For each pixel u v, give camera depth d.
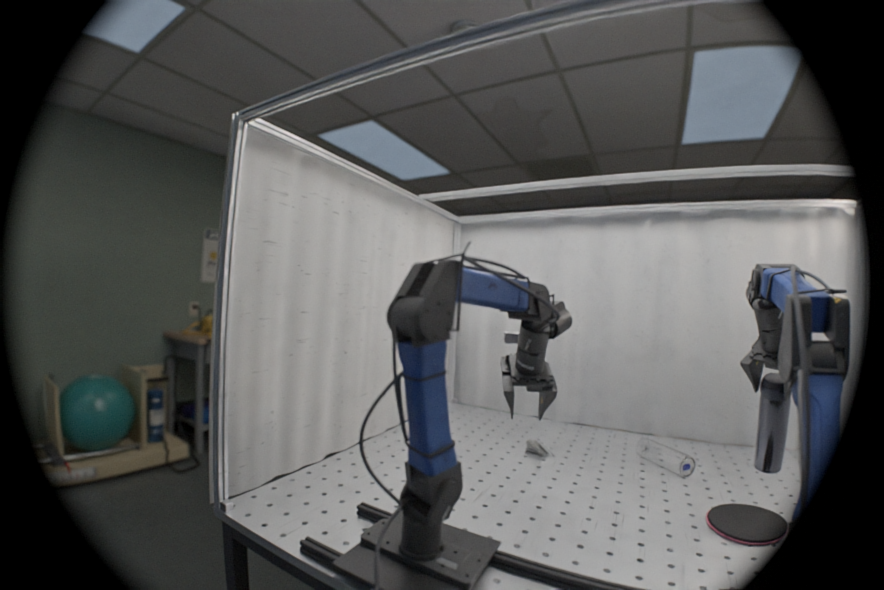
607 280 1.314
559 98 2.121
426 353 0.526
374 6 1.460
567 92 2.039
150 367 2.490
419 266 0.586
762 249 1.084
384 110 2.378
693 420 1.157
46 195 2.090
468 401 1.537
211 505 1.914
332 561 0.538
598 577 0.530
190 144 2.953
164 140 2.786
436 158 3.171
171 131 2.683
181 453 2.376
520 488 0.838
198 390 2.561
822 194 3.143
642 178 0.984
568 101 2.145
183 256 2.972
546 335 0.698
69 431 1.864
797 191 3.195
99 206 2.409
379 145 2.947
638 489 0.824
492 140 2.760
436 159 3.180
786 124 2.038
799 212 1.031
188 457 2.471
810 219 1.012
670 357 1.194
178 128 2.635
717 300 1.139
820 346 0.439
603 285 1.322
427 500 0.539
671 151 2.702
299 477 0.837
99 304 2.430
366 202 1.087
